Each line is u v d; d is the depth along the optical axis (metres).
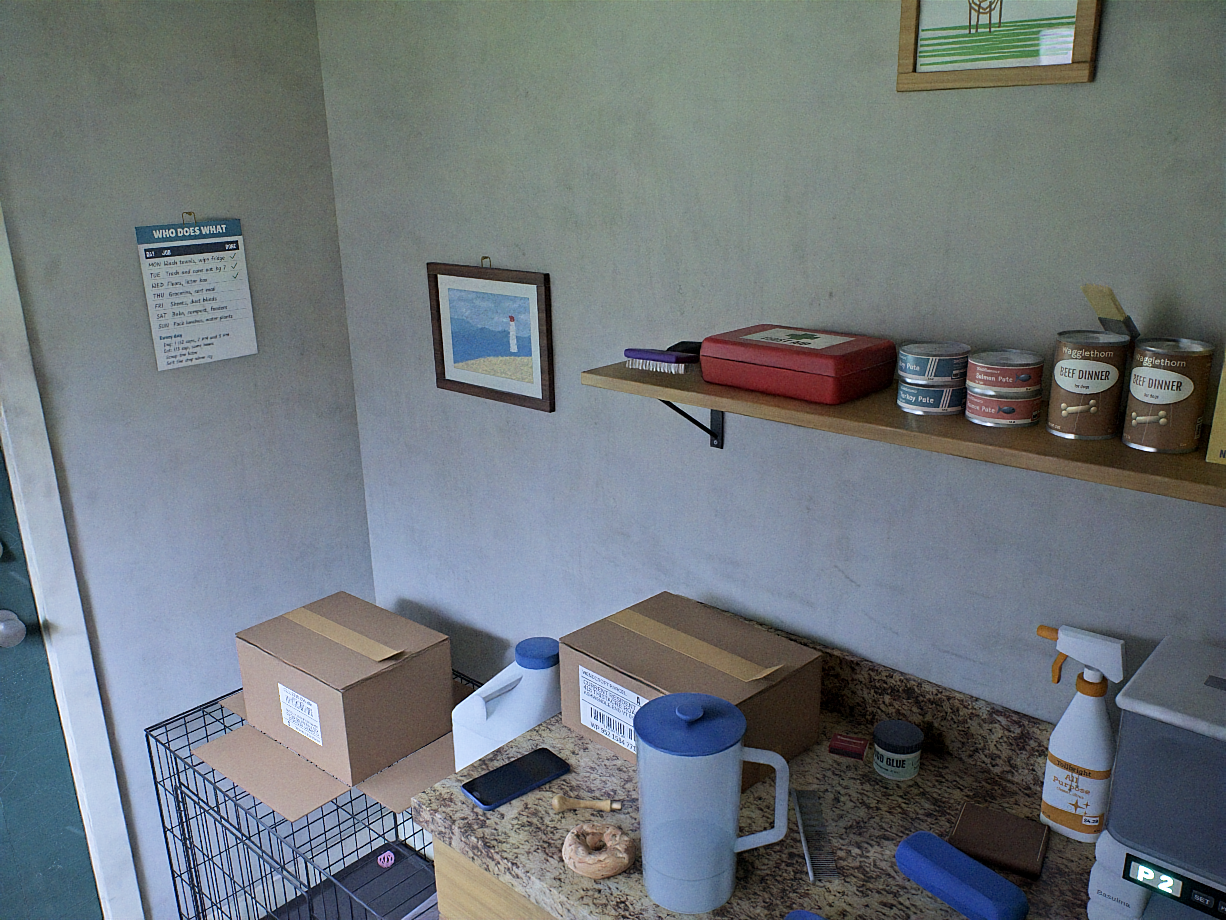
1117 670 1.256
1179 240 1.163
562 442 1.945
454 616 2.334
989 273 1.318
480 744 1.697
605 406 1.844
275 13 2.068
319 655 1.972
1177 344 1.088
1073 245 1.241
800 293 1.514
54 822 2.056
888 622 1.551
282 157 2.140
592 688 1.539
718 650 1.522
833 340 1.374
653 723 1.190
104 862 2.135
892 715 1.563
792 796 1.424
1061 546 1.342
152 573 2.105
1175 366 1.056
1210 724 1.027
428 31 1.915
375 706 1.920
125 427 2.006
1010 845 1.288
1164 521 1.248
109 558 2.033
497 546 2.161
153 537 2.092
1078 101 1.198
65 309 1.882
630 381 1.462
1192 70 1.114
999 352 1.242
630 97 1.636
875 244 1.414
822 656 1.626
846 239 1.442
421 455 2.266
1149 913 1.118
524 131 1.812
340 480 2.404
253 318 2.161
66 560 1.958
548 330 1.879
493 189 1.902
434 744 2.044
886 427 1.204
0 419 1.836
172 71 1.941
